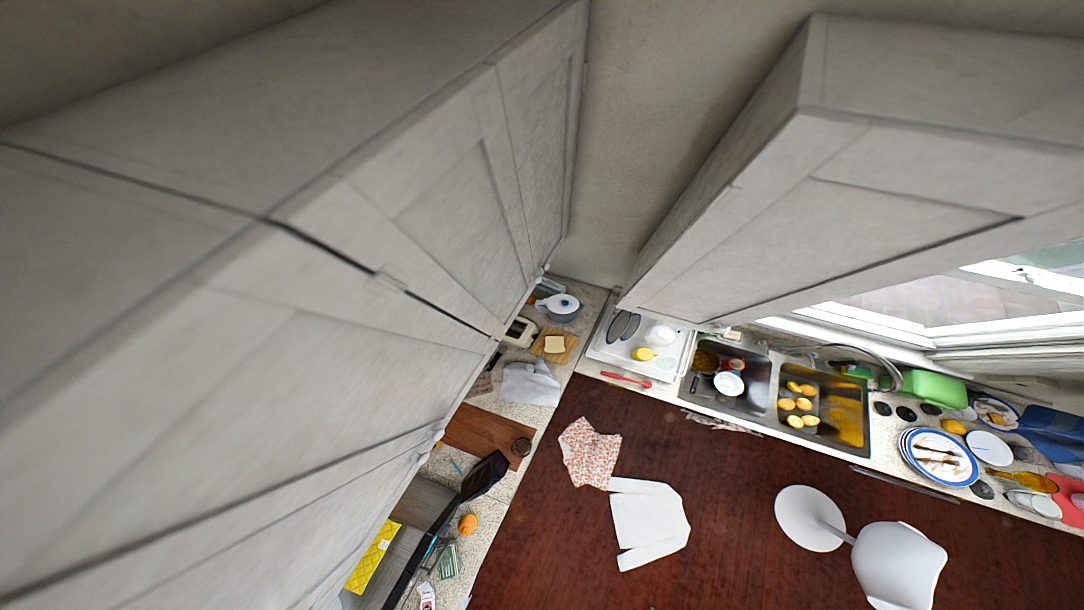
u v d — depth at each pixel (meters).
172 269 0.151
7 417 0.117
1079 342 0.766
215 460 0.207
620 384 1.226
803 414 1.332
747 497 1.721
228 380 0.189
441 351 0.494
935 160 0.226
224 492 0.227
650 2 0.369
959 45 0.283
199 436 0.189
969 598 1.499
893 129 0.216
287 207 0.177
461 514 1.005
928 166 0.232
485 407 1.182
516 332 1.211
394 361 0.368
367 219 0.221
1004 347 0.898
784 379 1.413
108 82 0.249
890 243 0.325
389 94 0.241
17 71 0.214
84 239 0.162
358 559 0.588
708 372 1.384
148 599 0.202
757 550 1.599
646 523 1.645
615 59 0.445
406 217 0.268
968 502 1.703
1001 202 0.240
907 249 0.326
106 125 0.220
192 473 0.196
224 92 0.244
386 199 0.229
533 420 1.156
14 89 0.216
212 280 0.151
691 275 0.550
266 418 0.230
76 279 0.148
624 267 1.159
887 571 1.120
